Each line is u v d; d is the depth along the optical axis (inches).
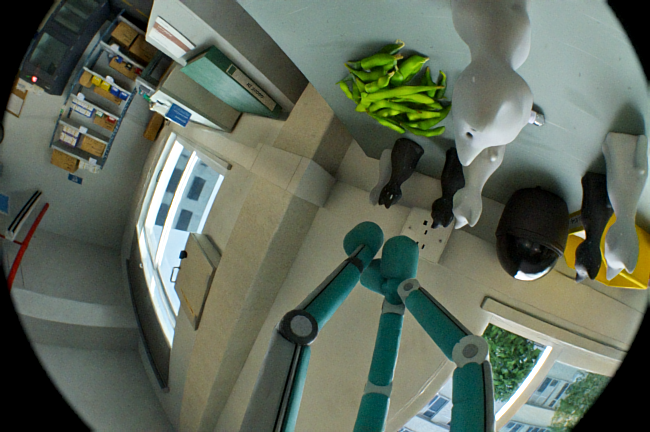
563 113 3.42
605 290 5.15
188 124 54.44
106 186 72.24
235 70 17.92
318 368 15.66
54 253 36.65
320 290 3.16
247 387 18.25
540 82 3.33
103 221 73.64
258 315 18.69
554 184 6.37
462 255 12.76
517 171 7.86
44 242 33.09
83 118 49.91
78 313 25.78
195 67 17.81
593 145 3.07
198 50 16.44
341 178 20.80
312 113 18.87
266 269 17.47
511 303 10.30
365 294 16.26
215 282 19.00
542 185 7.18
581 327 5.67
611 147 2.12
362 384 13.37
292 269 20.41
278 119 29.04
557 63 2.41
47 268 27.80
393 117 10.35
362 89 7.81
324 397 14.20
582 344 4.65
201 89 27.20
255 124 31.86
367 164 19.85
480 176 6.68
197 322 21.48
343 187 19.24
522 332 10.22
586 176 4.01
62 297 27.90
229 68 17.27
